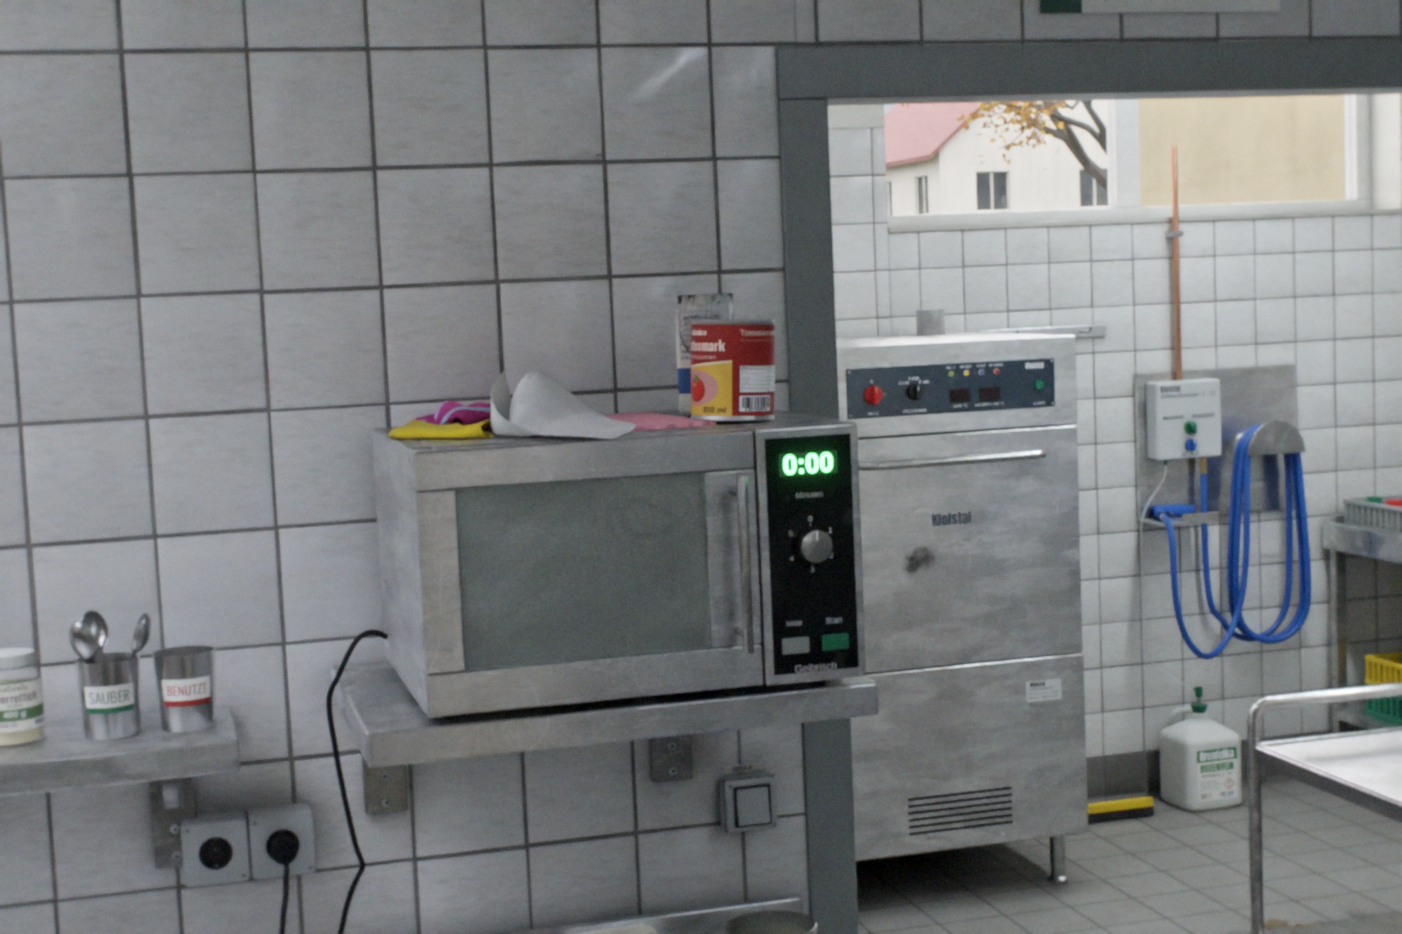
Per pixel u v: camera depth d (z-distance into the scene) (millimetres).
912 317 6546
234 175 2558
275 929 2646
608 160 2687
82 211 2513
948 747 5762
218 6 2537
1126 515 6806
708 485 2266
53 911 2570
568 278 2685
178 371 2558
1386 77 2979
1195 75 2896
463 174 2636
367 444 2629
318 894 2658
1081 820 5893
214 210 2555
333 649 2638
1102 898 5806
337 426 2617
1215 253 6820
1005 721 5803
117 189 2522
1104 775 6862
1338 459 7008
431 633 2195
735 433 2270
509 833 2720
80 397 2529
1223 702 6962
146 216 2534
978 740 5785
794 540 2297
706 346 2364
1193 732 6682
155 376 2551
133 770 2367
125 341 2539
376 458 2535
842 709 2363
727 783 2755
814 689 2353
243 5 2547
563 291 2682
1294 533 6984
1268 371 6885
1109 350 6742
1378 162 7108
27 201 2495
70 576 2543
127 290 2535
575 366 2695
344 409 2618
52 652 2544
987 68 2811
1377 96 7088
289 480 2607
